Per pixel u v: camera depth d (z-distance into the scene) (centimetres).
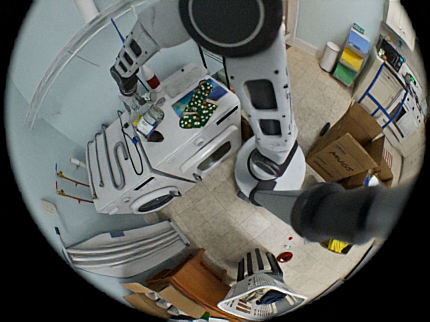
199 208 110.1
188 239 90.0
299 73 185.7
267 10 8.1
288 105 16.8
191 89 82.6
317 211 5.8
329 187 7.0
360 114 59.6
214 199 113.8
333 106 140.8
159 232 73.3
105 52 61.7
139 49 20.6
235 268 62.9
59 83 42.8
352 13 83.5
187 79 87.8
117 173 57.8
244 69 14.8
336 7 102.5
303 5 152.2
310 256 48.5
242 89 17.5
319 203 6.3
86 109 69.7
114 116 92.7
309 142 125.3
